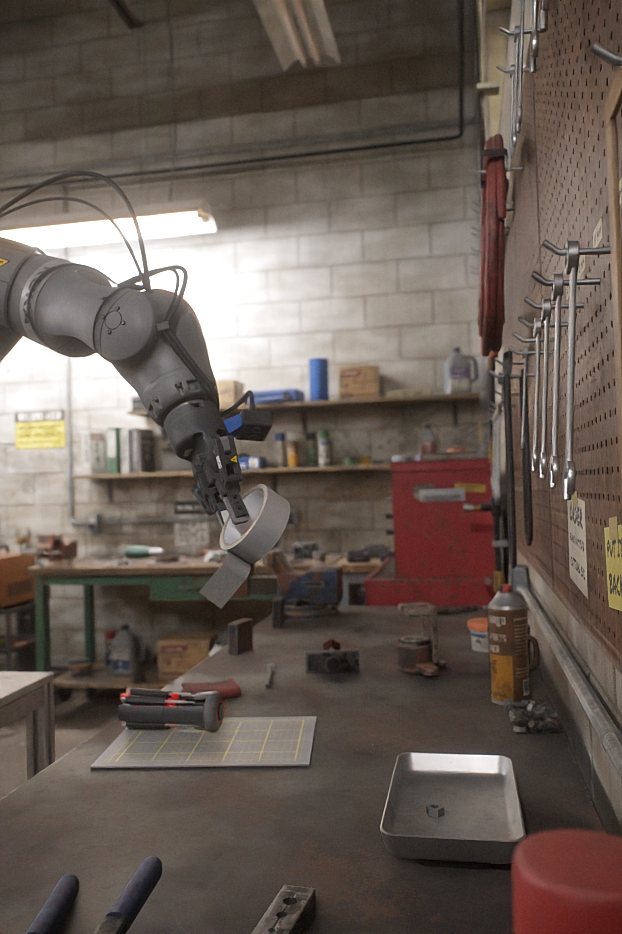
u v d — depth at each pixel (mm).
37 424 5177
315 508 4807
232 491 978
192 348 1047
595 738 1034
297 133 4885
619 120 627
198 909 706
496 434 2172
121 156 5110
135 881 679
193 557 4700
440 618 2203
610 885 313
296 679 1548
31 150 5237
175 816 911
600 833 360
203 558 4665
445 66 4717
